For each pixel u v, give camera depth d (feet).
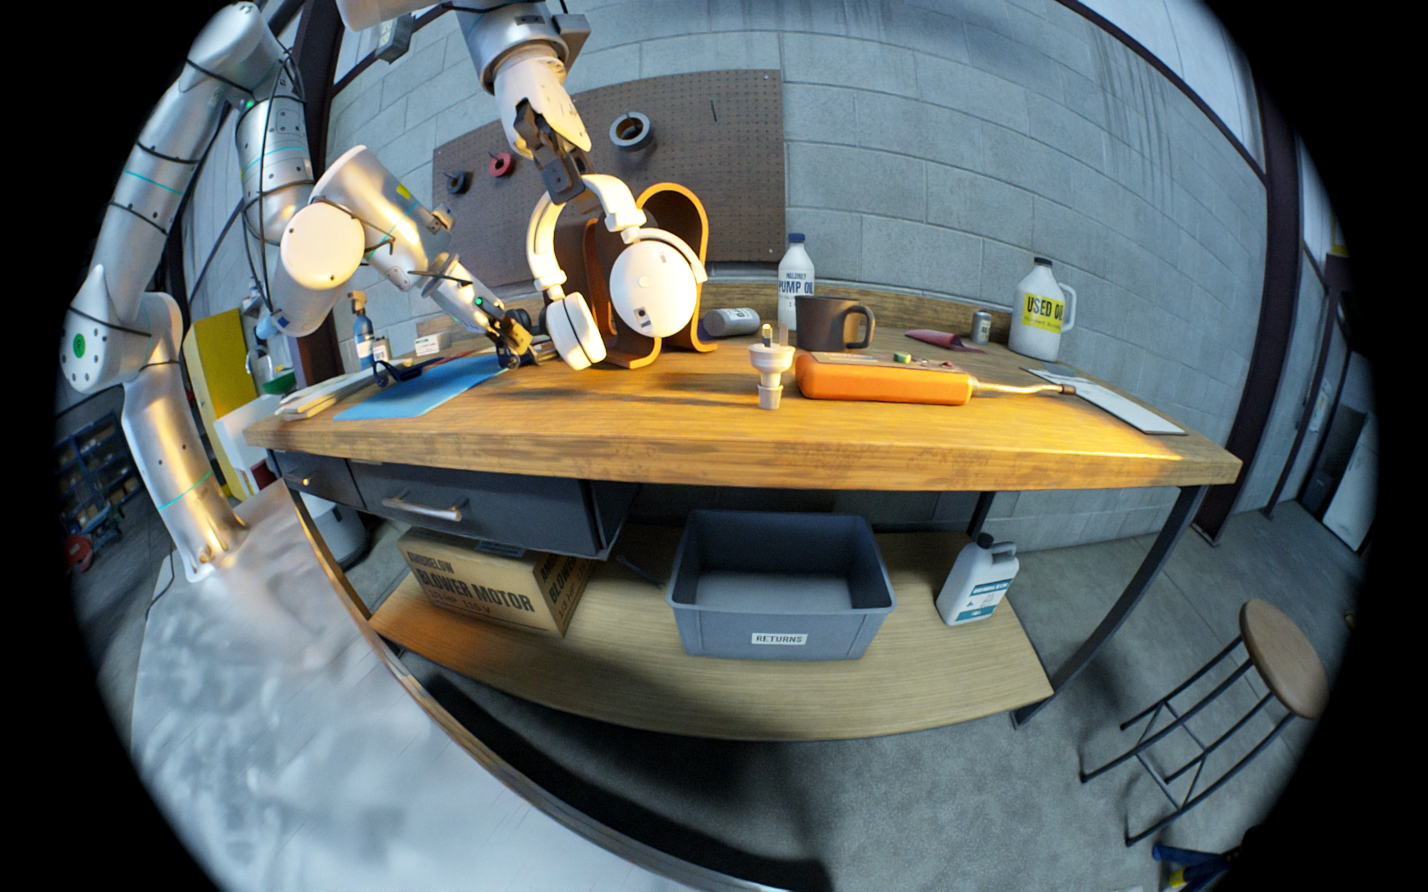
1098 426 0.968
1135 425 0.969
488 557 2.447
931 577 3.253
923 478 0.883
